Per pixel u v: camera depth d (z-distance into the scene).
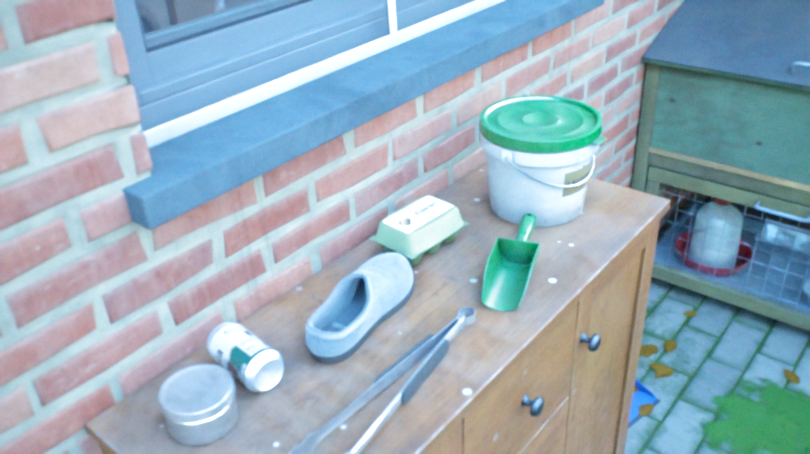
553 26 1.657
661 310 2.473
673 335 2.364
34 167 0.876
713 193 2.280
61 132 0.886
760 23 2.161
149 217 0.969
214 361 1.131
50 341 0.958
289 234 1.249
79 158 0.918
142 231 1.021
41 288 0.926
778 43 2.084
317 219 1.292
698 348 2.306
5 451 0.953
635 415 2.073
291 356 1.133
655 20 2.214
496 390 1.126
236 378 1.063
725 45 2.136
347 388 1.067
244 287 1.208
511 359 1.107
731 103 2.131
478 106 1.591
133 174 0.982
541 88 1.785
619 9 2.000
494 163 1.401
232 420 1.006
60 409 1.002
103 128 0.926
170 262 1.071
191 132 1.126
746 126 2.131
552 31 1.746
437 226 1.321
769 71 2.018
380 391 1.053
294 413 1.030
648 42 2.233
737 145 2.171
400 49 1.427
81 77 0.885
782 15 2.159
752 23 2.170
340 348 1.101
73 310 0.974
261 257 1.214
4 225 0.867
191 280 1.116
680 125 2.256
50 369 0.974
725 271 2.483
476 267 1.316
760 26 2.152
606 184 1.557
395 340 1.154
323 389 1.068
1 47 0.806
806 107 2.008
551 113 1.428
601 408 1.612
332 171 1.293
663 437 2.006
